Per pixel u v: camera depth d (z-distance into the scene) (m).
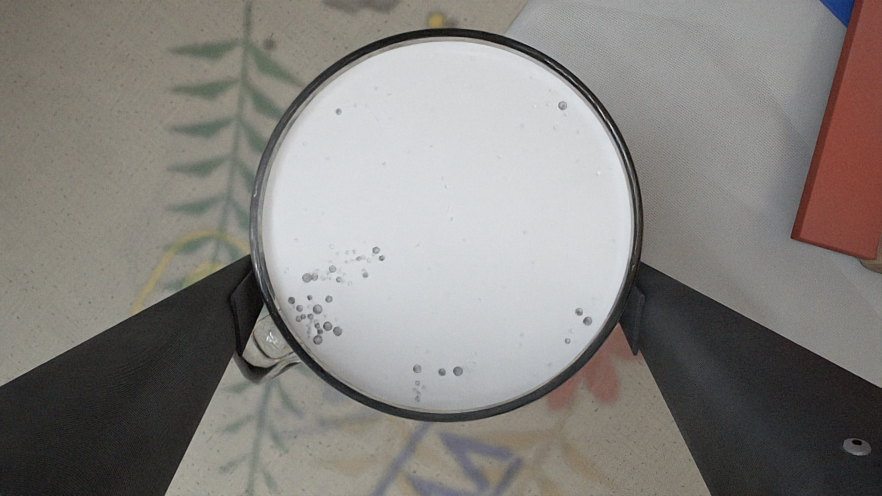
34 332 0.278
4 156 0.283
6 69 0.285
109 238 0.278
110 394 0.097
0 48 0.285
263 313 0.271
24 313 0.279
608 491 0.258
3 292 0.280
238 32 0.278
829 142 0.239
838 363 0.254
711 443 0.103
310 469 0.267
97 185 0.279
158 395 0.103
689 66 0.264
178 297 0.133
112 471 0.087
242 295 0.142
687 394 0.113
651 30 0.266
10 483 0.076
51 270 0.279
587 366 0.261
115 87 0.281
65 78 0.283
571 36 0.267
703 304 0.129
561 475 0.260
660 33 0.265
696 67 0.264
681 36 0.265
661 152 0.263
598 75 0.266
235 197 0.275
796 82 0.261
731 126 0.262
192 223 0.275
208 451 0.270
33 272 0.279
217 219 0.275
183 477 0.270
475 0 0.272
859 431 0.086
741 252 0.259
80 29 0.283
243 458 0.269
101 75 0.281
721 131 0.262
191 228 0.275
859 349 0.254
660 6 0.266
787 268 0.257
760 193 0.259
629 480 0.258
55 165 0.281
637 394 0.259
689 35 0.264
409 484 0.264
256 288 0.153
